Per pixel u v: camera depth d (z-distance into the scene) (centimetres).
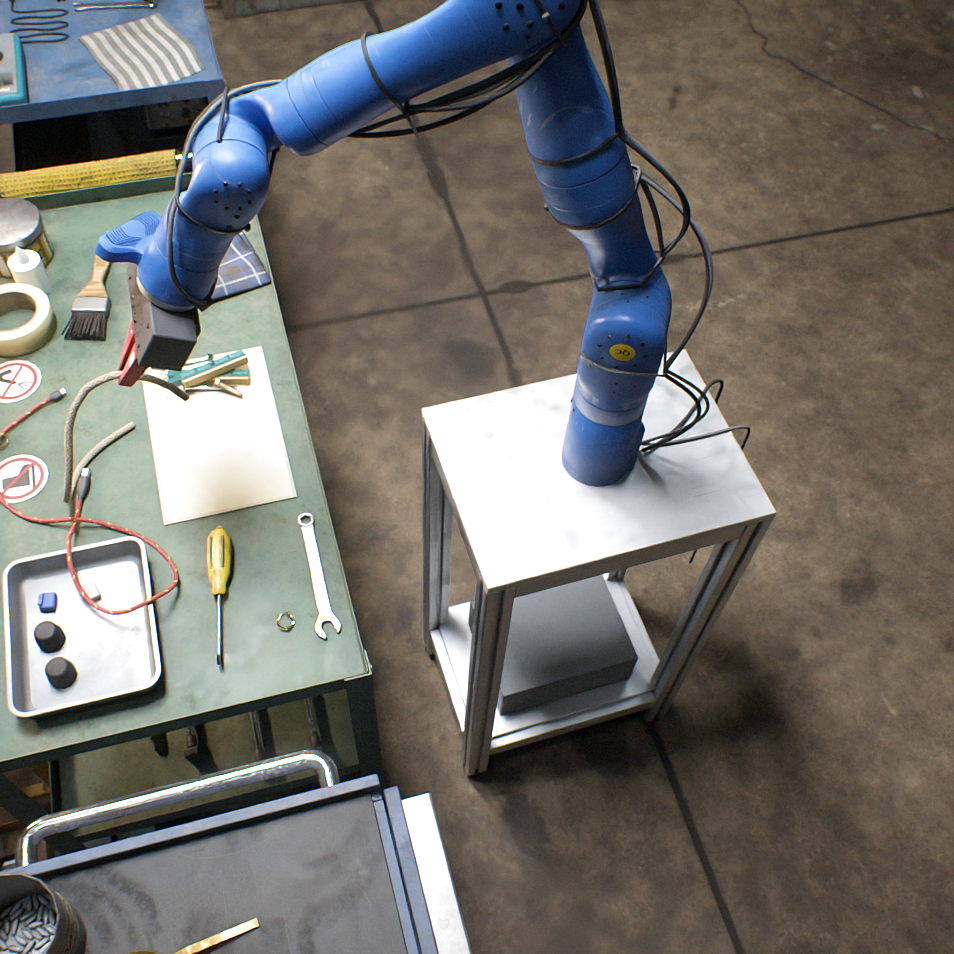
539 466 141.5
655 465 142.2
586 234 106.5
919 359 261.9
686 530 136.6
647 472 141.6
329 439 241.5
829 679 212.6
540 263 275.9
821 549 229.8
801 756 203.3
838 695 210.7
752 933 184.9
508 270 274.0
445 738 202.7
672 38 334.5
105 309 151.4
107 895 96.2
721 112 314.3
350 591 219.8
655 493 139.7
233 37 326.2
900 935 185.6
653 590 222.6
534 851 191.4
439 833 102.5
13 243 150.5
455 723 204.5
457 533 228.7
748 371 257.7
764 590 223.5
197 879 97.3
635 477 141.0
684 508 138.5
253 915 95.7
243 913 95.8
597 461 134.9
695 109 314.6
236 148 93.8
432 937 96.7
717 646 215.8
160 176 171.4
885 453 245.1
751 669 213.2
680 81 322.1
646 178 105.7
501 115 309.6
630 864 190.8
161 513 134.3
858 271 278.6
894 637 218.4
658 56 328.8
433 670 210.5
